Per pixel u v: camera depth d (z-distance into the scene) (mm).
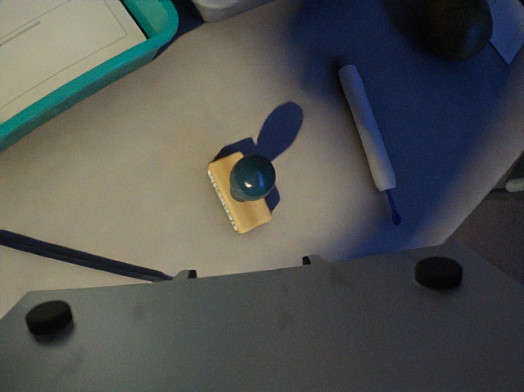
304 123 291
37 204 231
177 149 263
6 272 217
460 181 320
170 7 235
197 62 280
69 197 238
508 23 397
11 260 219
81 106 251
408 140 314
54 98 204
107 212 242
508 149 348
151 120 262
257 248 262
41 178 235
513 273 1234
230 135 274
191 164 263
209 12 265
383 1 344
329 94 303
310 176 283
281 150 282
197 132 269
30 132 239
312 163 286
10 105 229
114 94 259
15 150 234
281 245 267
